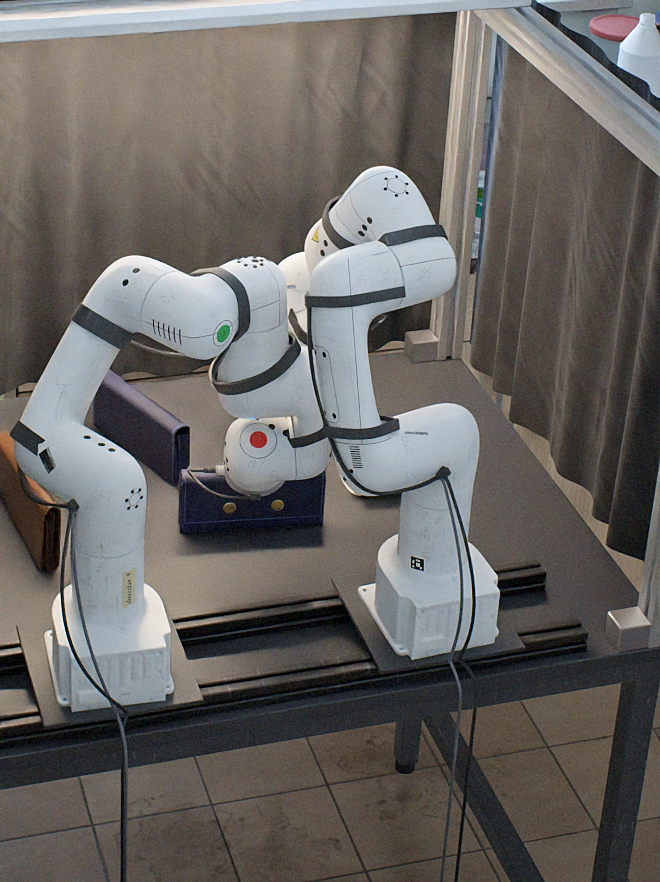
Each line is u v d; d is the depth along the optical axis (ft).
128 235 8.764
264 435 7.140
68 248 8.689
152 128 8.561
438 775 10.491
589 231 7.922
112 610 6.748
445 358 9.323
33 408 6.783
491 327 9.098
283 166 8.770
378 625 7.247
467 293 9.190
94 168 8.568
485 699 7.284
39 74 8.304
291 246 8.994
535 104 8.377
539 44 7.807
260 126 8.696
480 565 7.211
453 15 8.731
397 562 7.187
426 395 9.023
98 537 6.601
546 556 7.889
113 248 8.739
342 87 8.701
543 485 8.364
